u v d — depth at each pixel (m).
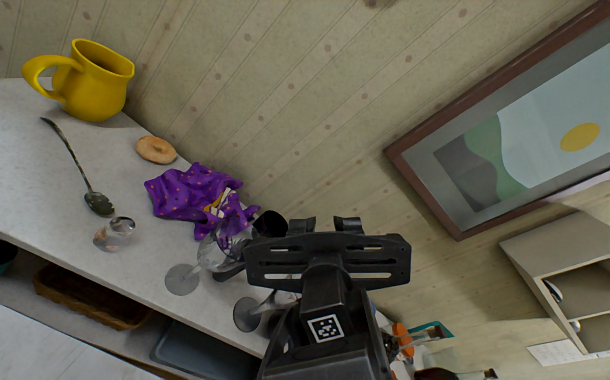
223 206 0.522
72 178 0.371
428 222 0.667
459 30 0.409
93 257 0.331
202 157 0.603
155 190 0.437
